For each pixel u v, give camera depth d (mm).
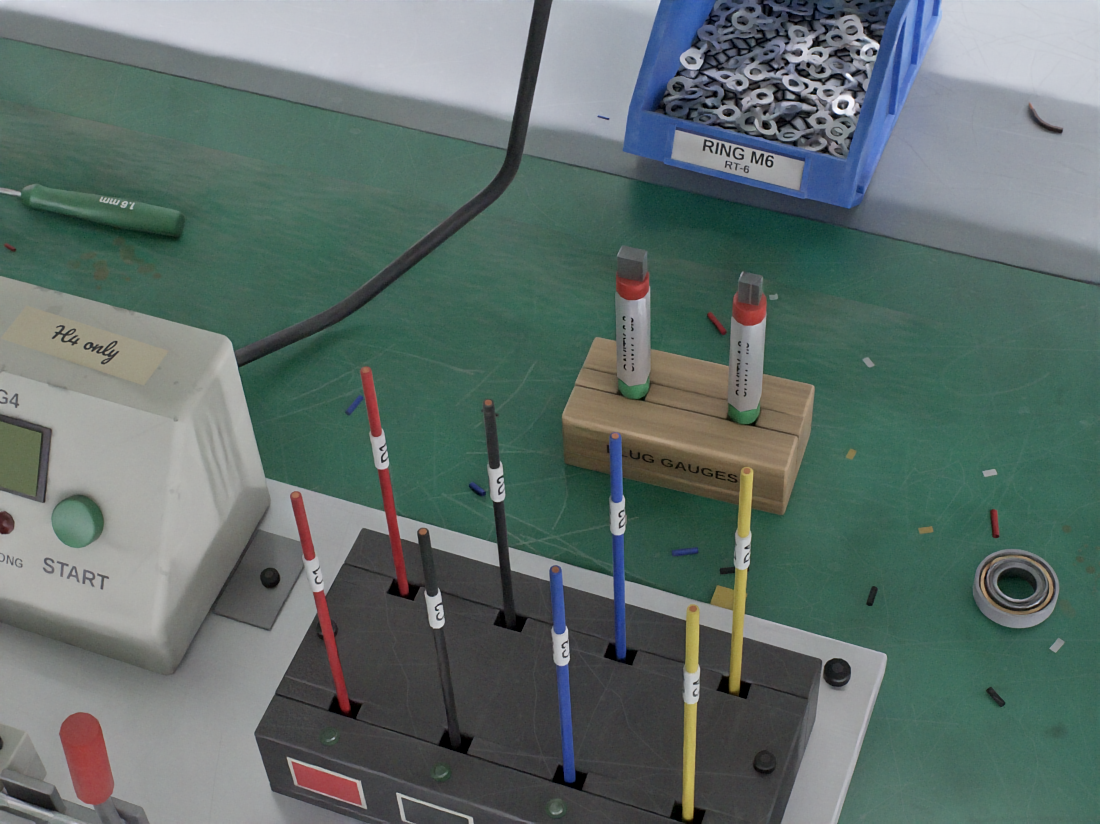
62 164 908
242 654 718
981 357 808
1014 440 780
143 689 710
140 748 695
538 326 830
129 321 696
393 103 925
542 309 836
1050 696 705
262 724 653
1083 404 790
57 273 863
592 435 762
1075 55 925
